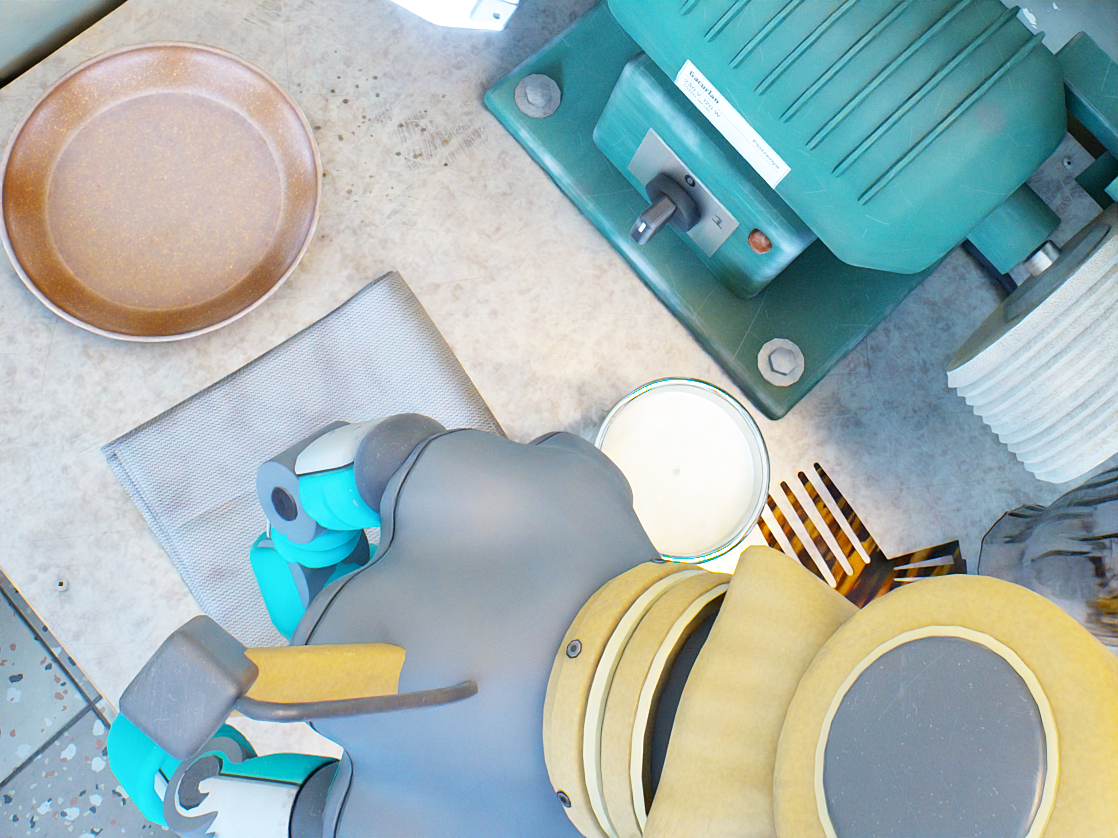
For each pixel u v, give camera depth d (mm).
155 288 856
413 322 862
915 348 916
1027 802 302
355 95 913
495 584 397
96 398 837
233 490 828
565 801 377
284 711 336
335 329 859
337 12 928
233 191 880
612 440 796
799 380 883
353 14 929
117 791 1491
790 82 719
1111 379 688
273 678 359
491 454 418
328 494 435
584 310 893
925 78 708
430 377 855
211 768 432
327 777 414
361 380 852
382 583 399
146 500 820
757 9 720
